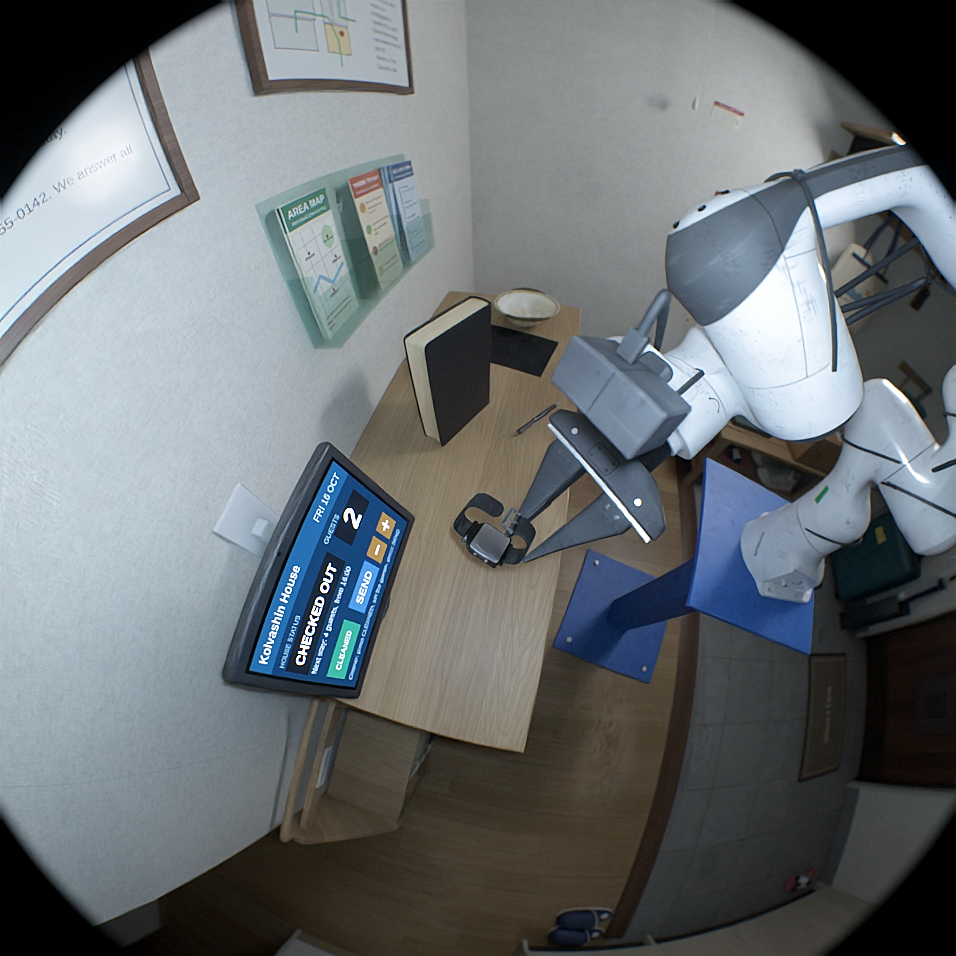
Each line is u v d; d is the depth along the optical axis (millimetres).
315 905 606
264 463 379
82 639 137
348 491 346
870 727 698
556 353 735
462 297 876
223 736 317
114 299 122
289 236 262
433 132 443
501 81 419
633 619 1012
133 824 123
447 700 410
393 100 281
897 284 361
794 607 425
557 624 1204
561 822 841
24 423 78
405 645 446
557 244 921
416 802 893
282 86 117
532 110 497
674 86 294
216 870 599
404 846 799
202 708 285
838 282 509
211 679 307
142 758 174
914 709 461
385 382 678
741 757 866
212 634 313
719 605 443
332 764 695
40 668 87
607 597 1231
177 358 209
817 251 509
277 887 625
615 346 161
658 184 607
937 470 120
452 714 401
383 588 396
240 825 309
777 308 104
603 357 140
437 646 446
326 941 499
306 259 305
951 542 110
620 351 148
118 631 179
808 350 107
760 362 134
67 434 118
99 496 158
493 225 906
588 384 152
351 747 656
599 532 272
